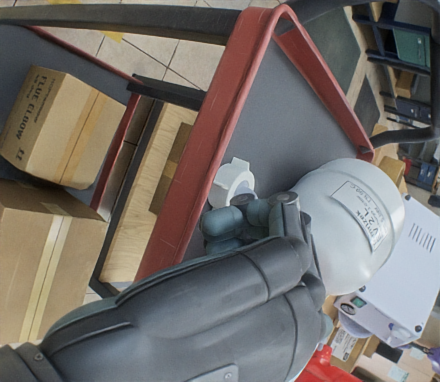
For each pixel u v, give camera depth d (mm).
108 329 121
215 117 257
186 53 1342
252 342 138
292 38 297
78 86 664
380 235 349
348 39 2537
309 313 152
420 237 896
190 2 1259
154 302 128
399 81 3347
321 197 358
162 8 315
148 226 1206
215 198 299
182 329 128
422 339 5308
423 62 2577
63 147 686
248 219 201
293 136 400
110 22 354
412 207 946
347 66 2683
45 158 662
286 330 145
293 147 409
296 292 151
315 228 351
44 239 672
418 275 836
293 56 338
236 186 295
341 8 2269
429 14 2201
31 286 679
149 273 266
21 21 491
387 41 2762
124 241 1139
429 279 832
